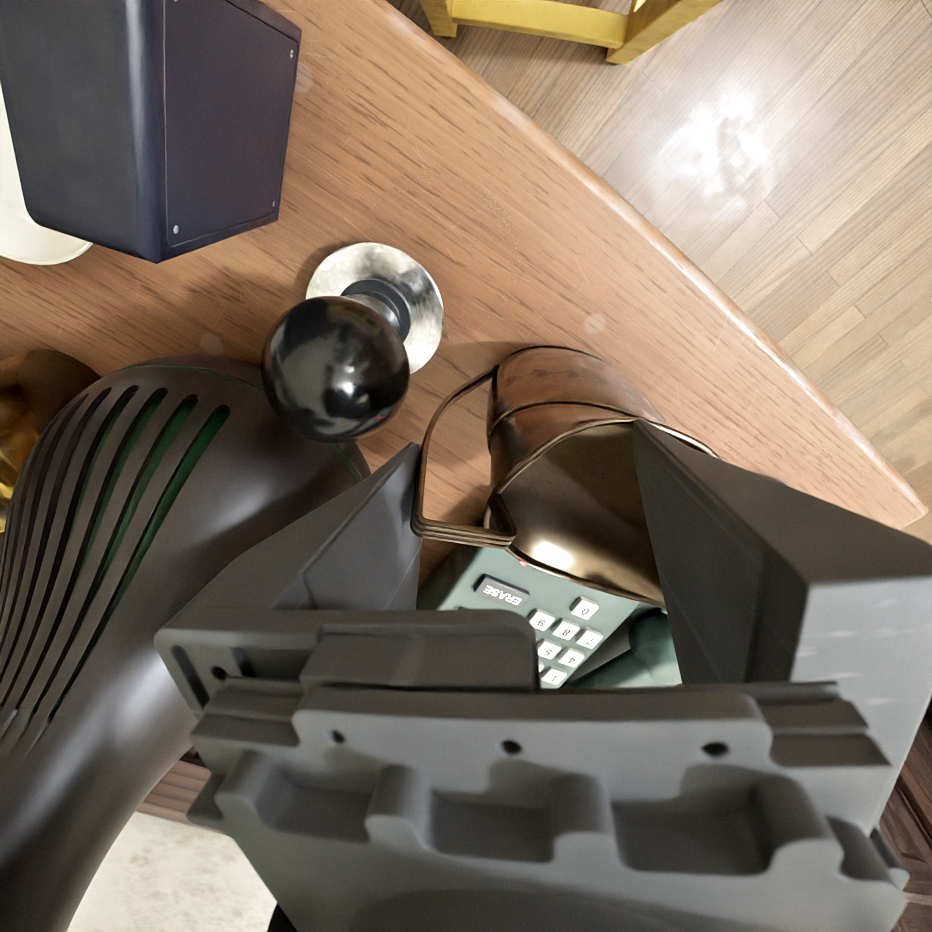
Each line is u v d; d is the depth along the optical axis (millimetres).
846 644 51
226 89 108
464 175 162
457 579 261
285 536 86
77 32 76
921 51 608
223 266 190
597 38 552
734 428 222
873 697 53
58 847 98
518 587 263
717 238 812
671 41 637
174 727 129
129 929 237
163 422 144
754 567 60
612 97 691
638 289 184
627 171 758
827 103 663
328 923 55
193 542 135
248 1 102
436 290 180
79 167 91
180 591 131
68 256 169
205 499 139
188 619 64
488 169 161
